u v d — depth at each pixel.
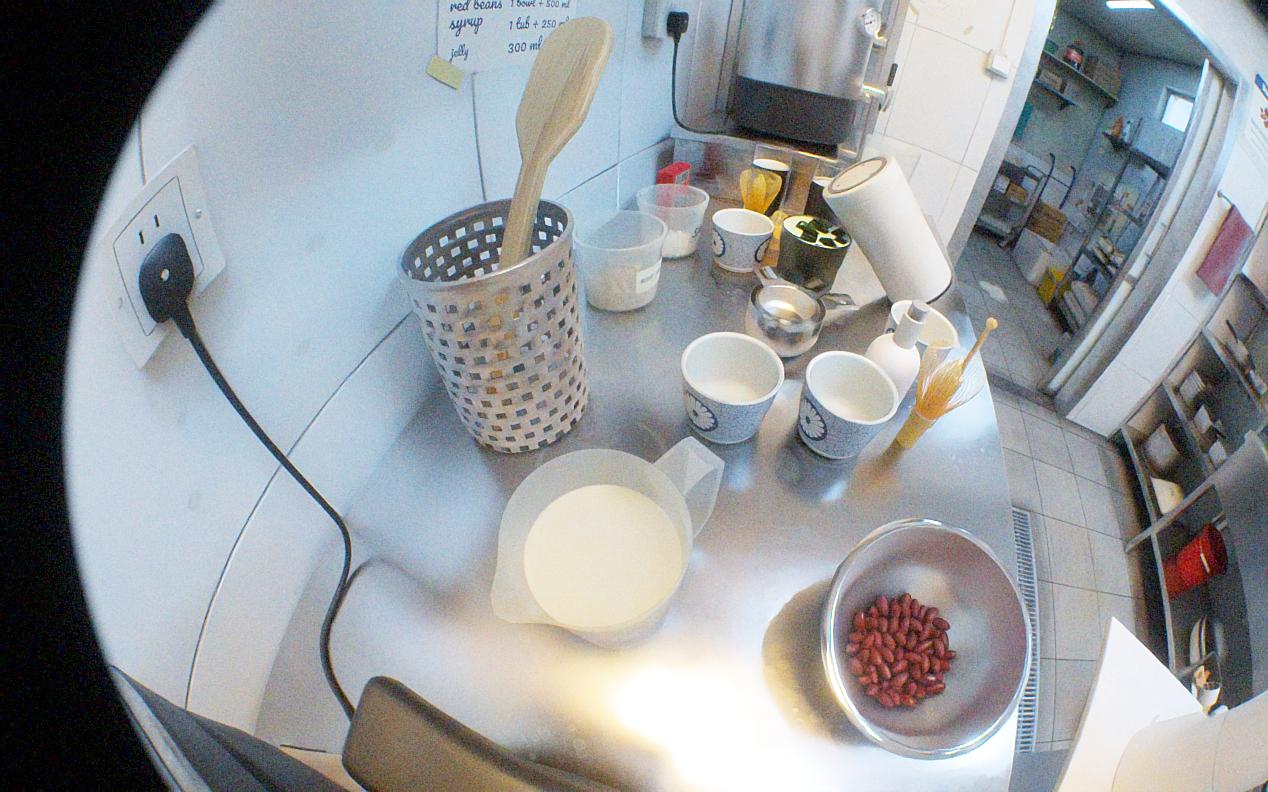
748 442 0.373
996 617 0.248
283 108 0.088
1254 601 0.476
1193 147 0.662
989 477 0.388
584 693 0.226
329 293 0.201
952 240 1.406
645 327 0.451
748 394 0.392
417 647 0.214
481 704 0.204
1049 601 1.145
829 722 0.234
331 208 0.173
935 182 1.263
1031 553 1.267
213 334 0.104
